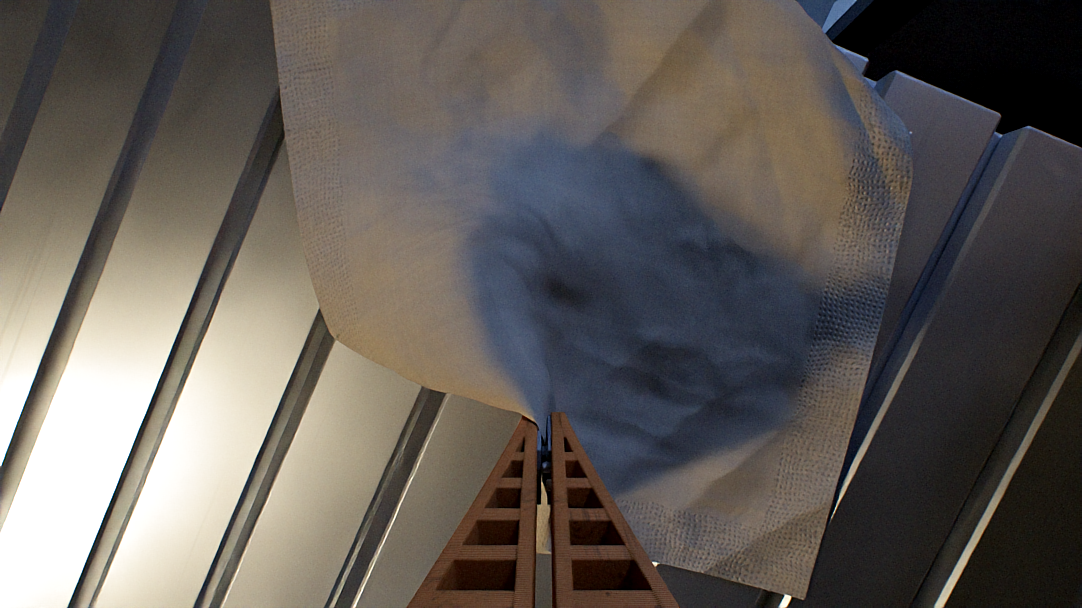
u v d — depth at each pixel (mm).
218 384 211
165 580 216
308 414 208
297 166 203
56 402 216
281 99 203
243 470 211
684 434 196
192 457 213
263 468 218
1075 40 669
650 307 195
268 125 206
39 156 212
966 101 185
